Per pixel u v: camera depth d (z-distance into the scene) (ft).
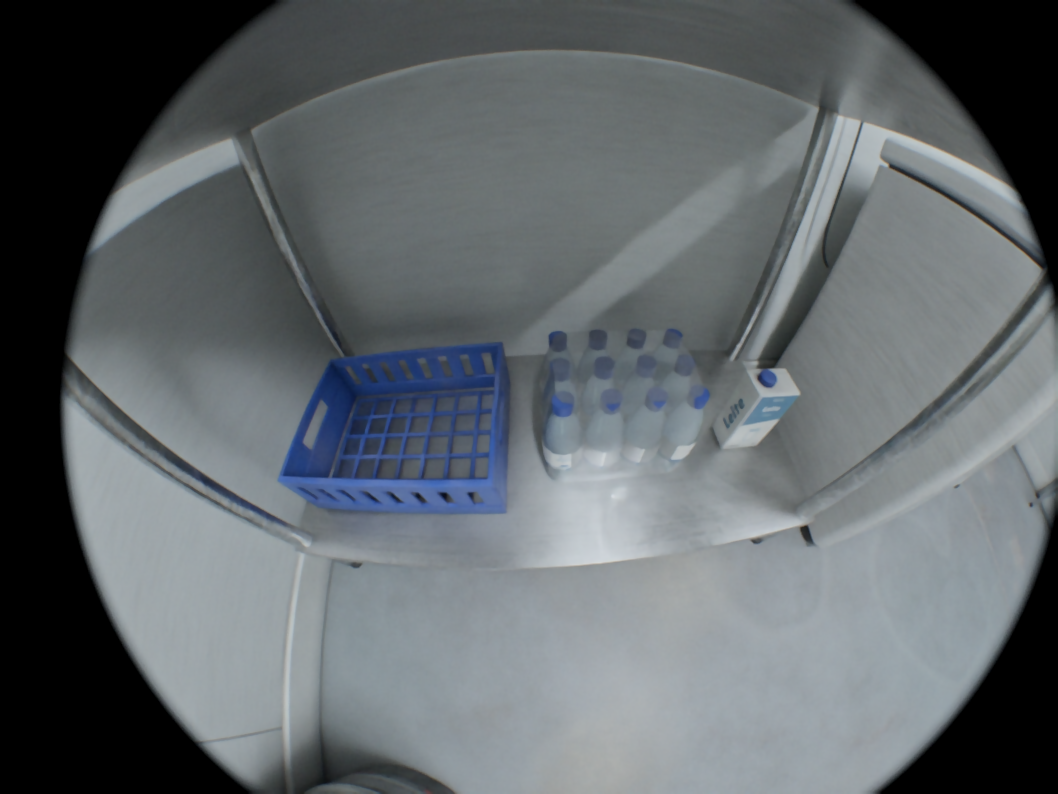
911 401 1.180
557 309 2.385
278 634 1.257
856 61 0.279
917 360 1.117
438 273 2.024
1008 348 0.404
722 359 2.538
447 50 0.735
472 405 2.217
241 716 0.664
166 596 0.595
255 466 1.449
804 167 1.221
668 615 1.884
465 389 2.309
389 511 1.649
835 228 1.724
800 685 1.398
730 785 0.991
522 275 2.117
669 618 1.869
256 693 0.859
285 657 1.206
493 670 1.648
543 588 2.029
